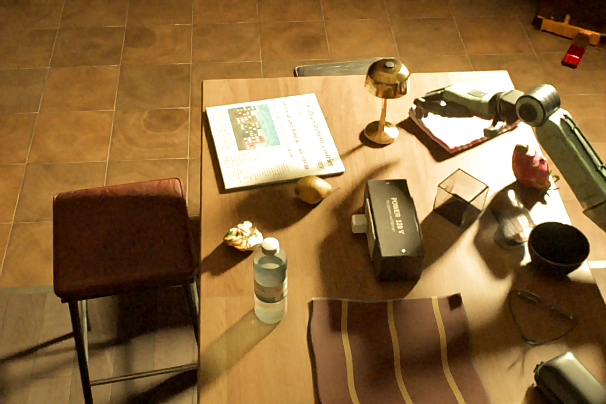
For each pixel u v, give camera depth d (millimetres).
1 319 2630
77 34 3770
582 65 3644
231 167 1801
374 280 1591
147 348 2558
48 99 3430
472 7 3971
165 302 2686
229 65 3614
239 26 3832
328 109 1962
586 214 1610
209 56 3660
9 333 2592
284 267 1407
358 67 2518
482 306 1549
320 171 1795
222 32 3795
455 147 1842
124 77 3544
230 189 1759
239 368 1446
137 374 2230
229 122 1910
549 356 1472
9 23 3828
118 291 1958
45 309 2660
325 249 1646
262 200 1742
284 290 1457
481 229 1690
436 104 1728
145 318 2639
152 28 3812
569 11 3956
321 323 1513
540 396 1413
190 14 3899
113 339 2581
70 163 3154
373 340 1490
